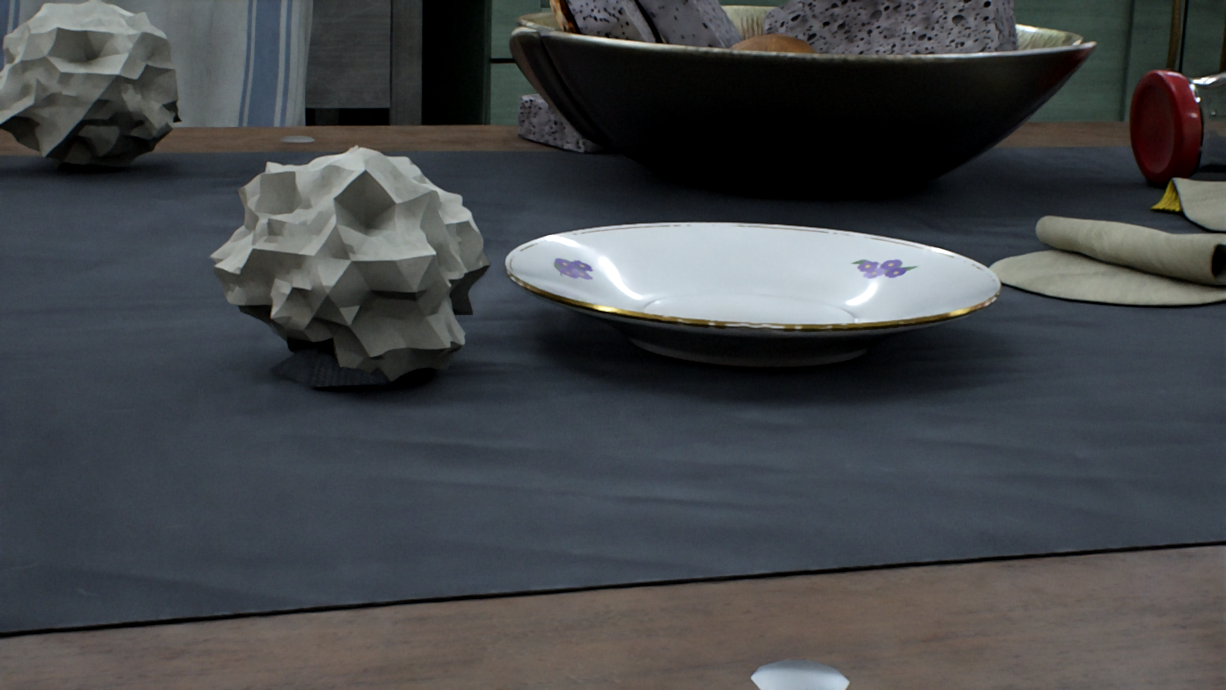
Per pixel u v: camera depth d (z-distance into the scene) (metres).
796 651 0.370
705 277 0.639
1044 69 0.827
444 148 0.959
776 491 0.459
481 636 0.372
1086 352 0.599
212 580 0.393
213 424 0.496
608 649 0.368
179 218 0.759
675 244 0.652
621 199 0.832
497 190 0.843
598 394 0.535
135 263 0.678
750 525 0.435
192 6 2.051
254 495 0.444
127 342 0.573
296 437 0.488
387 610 0.383
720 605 0.391
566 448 0.486
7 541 0.410
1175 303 0.663
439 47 2.540
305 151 0.936
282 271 0.521
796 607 0.391
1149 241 0.696
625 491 0.455
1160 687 0.359
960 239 0.770
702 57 0.778
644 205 0.820
